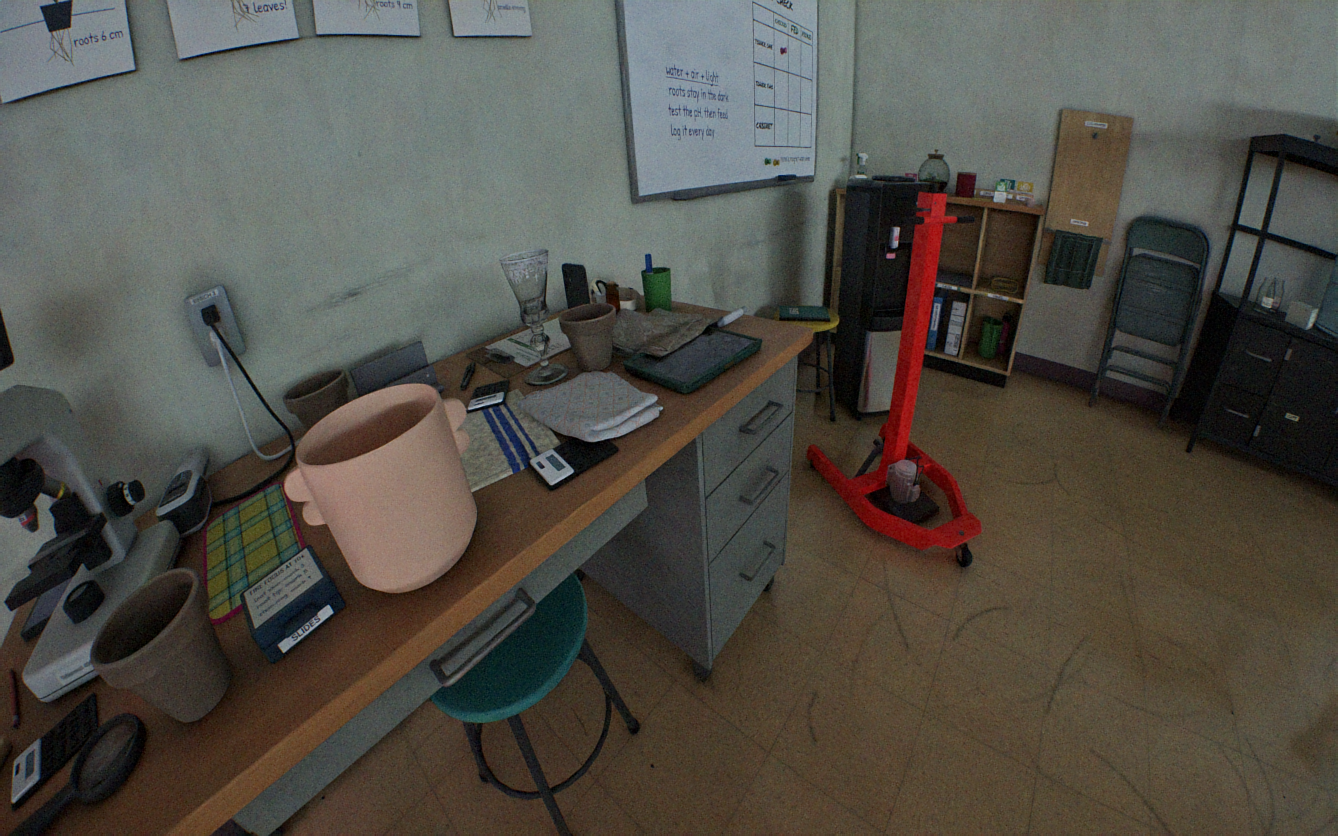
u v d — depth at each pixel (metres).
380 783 0.892
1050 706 0.951
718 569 0.939
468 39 0.840
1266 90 1.178
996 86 2.052
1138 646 1.022
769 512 1.103
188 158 0.503
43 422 0.272
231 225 0.591
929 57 2.208
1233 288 1.598
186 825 0.212
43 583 0.241
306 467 0.324
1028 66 1.905
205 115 0.505
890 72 2.380
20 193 0.300
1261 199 1.368
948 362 2.533
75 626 0.281
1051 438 1.926
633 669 1.166
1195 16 1.278
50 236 0.353
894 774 0.895
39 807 0.168
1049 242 2.178
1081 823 0.723
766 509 1.081
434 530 0.398
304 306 0.734
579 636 0.733
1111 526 1.419
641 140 1.319
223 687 0.301
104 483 0.364
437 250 0.933
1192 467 1.634
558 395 0.732
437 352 0.995
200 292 0.555
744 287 2.057
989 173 2.265
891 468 1.602
